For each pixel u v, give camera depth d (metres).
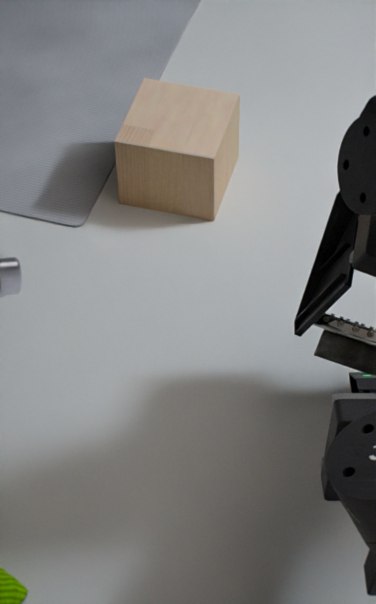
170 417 1.029
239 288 1.105
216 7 1.314
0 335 1.073
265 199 1.163
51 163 1.181
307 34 1.292
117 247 1.129
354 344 0.970
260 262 1.122
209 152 1.091
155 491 0.990
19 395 1.039
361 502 0.693
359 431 0.723
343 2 1.321
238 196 1.165
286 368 1.058
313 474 1.001
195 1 1.314
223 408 1.035
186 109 1.120
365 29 1.298
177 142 1.097
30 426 1.022
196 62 1.266
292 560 0.958
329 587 0.946
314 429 1.025
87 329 1.078
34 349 1.065
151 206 1.150
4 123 1.210
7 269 1.022
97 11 1.303
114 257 1.122
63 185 1.166
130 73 1.251
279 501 0.987
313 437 1.021
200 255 1.125
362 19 1.306
